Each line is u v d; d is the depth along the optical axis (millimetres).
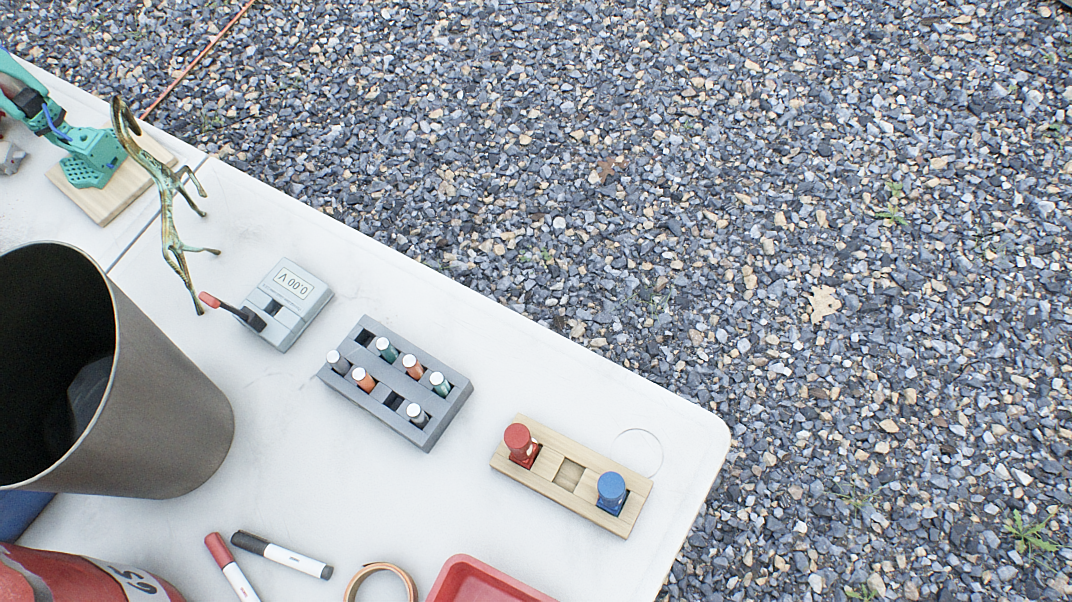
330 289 1089
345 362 1004
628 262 1911
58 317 912
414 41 2308
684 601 1578
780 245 1896
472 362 1041
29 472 839
